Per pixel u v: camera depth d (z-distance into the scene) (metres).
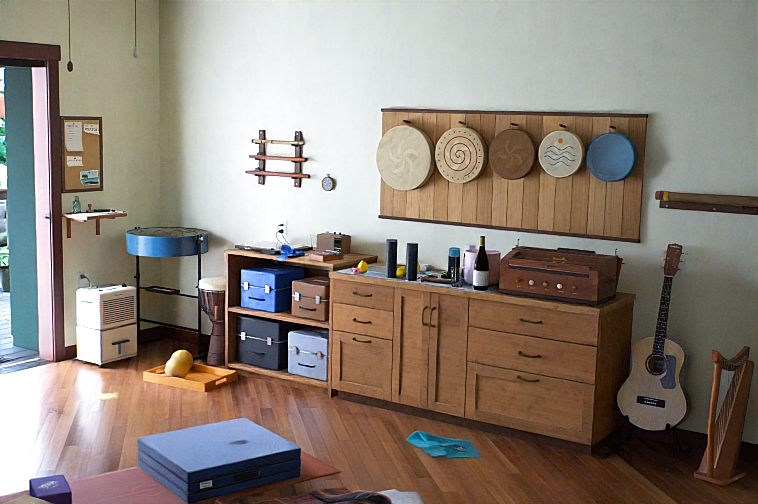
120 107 6.897
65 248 6.620
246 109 6.734
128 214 7.058
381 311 5.639
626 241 5.282
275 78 6.562
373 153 6.180
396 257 5.592
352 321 5.764
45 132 6.420
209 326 7.154
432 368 5.483
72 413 5.536
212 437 4.730
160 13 7.099
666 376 5.020
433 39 5.850
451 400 5.444
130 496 4.362
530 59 5.512
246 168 6.791
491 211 5.734
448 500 4.419
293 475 4.613
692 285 5.132
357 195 6.283
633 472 4.830
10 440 5.064
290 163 6.566
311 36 6.356
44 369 6.447
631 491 4.581
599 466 4.902
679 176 5.110
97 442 5.067
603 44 5.265
